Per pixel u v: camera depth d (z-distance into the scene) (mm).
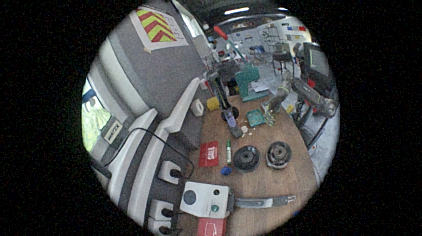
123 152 201
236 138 490
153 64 346
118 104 318
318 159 580
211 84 360
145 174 208
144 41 282
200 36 1081
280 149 289
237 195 277
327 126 708
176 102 470
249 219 176
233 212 224
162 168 316
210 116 726
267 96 611
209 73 319
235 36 5240
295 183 191
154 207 183
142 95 320
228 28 4844
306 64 352
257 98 634
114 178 123
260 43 5245
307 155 231
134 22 190
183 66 631
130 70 244
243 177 326
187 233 172
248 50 5839
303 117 741
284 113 446
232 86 2559
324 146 602
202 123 702
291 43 2258
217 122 645
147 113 345
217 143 515
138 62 262
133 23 187
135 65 249
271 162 290
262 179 283
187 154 528
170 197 293
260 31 4284
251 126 488
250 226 149
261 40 5003
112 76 244
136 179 194
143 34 268
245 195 264
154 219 148
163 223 152
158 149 295
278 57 1756
